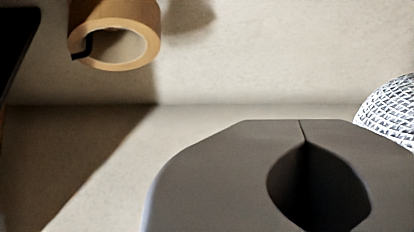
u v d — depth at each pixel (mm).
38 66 1358
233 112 1433
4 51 1208
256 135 239
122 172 1388
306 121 253
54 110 1441
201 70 1365
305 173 237
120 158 1399
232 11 1248
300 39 1299
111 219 1352
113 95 1422
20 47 1210
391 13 1247
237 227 188
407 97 335
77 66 1358
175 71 1367
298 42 1305
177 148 1405
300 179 235
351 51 1322
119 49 1212
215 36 1295
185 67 1359
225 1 1230
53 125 1429
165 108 1439
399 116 330
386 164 213
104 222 1350
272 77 1379
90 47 1165
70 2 1203
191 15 1256
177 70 1365
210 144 230
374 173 208
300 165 233
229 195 199
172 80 1387
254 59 1341
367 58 1336
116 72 1370
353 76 1375
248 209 194
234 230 187
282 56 1334
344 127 246
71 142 1414
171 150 1404
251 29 1281
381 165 212
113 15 1123
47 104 1445
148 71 1368
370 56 1332
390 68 1356
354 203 213
